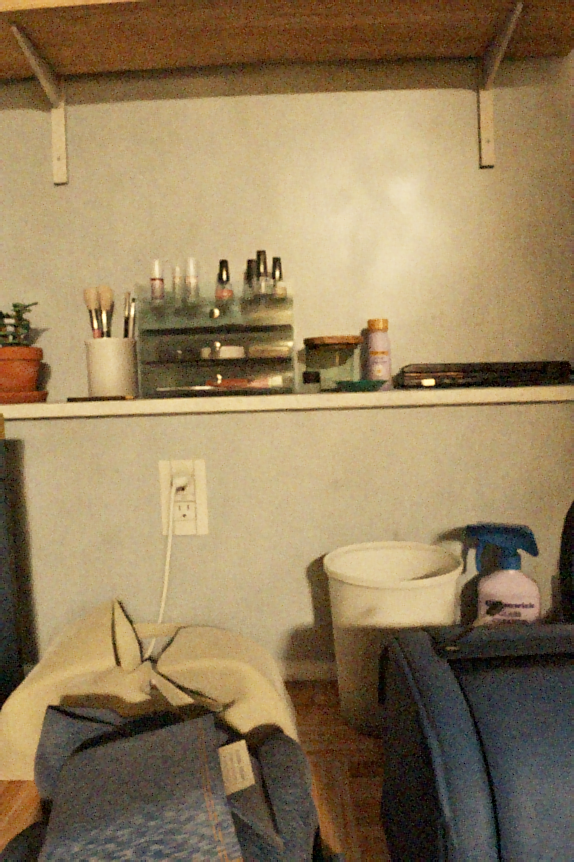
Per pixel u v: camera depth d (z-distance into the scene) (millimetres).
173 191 1063
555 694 385
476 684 397
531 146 1047
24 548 943
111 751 525
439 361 1079
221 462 928
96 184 1064
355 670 775
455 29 937
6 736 680
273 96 1048
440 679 405
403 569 897
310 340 989
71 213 1069
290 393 950
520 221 1058
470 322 1073
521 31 943
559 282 1065
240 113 1051
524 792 336
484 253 1063
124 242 1071
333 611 806
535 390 891
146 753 512
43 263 1076
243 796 478
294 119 1050
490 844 326
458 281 1067
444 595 755
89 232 1071
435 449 921
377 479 926
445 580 745
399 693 444
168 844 432
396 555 899
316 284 1072
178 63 1019
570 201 1054
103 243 1072
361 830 608
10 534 801
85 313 1082
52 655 732
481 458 921
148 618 949
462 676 408
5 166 1064
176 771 478
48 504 937
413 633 493
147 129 1056
